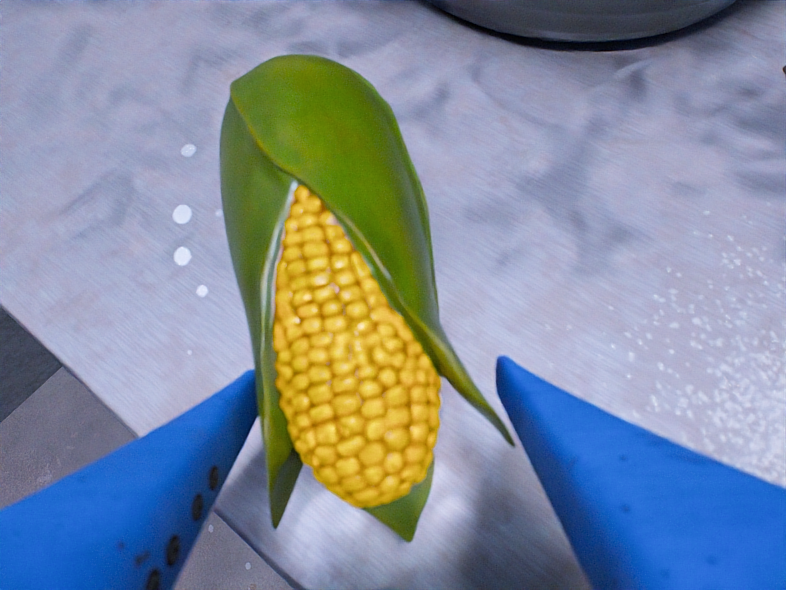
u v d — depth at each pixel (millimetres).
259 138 120
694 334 193
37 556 59
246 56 281
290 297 107
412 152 243
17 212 232
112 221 228
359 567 159
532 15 257
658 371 187
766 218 218
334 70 141
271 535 164
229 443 102
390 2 301
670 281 205
